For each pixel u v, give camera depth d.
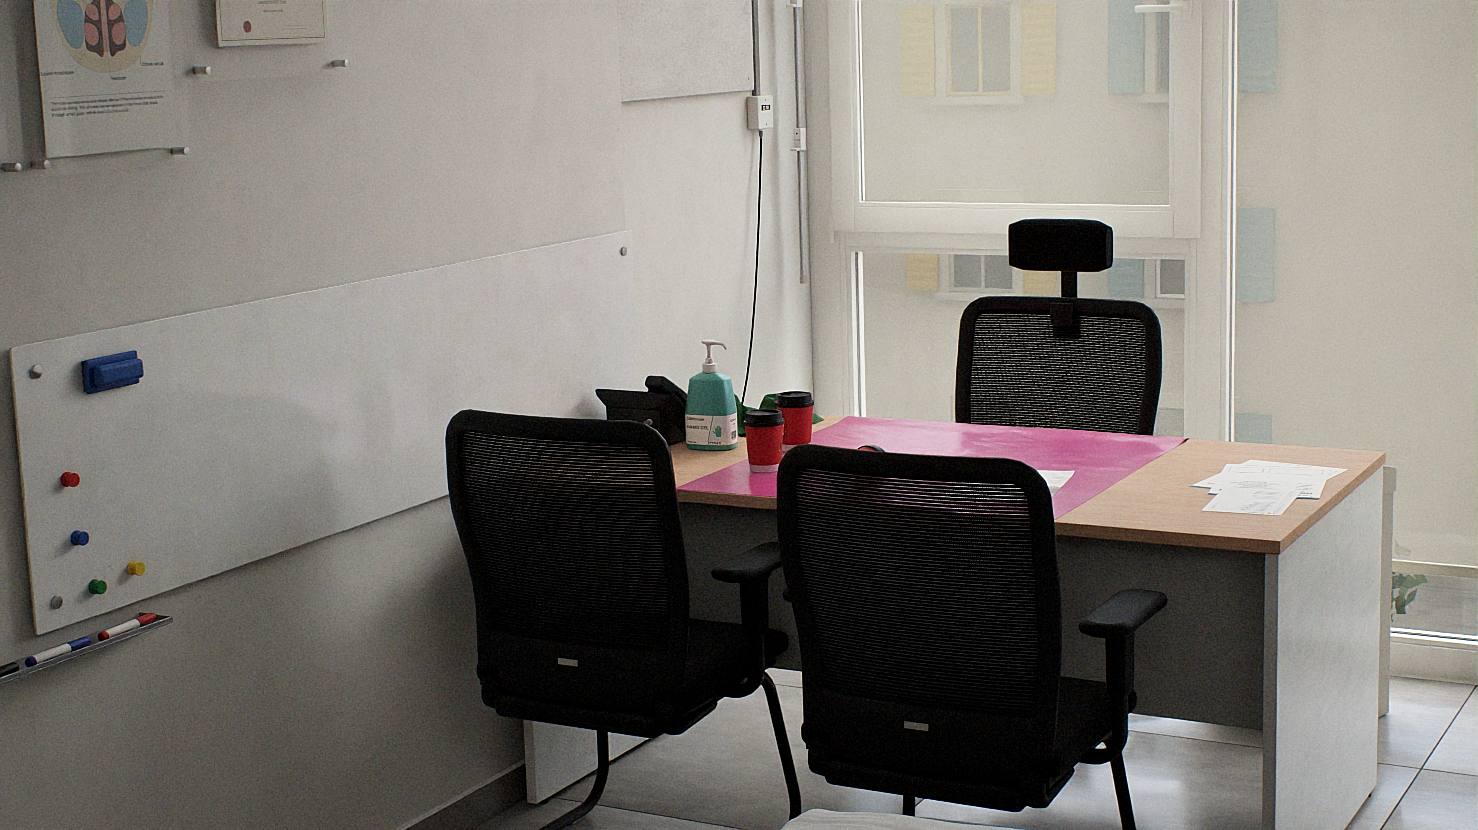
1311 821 4.211
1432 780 4.770
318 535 4.133
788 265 6.002
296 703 4.138
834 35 5.828
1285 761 4.004
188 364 3.796
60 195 3.543
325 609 4.198
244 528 3.948
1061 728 3.767
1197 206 5.541
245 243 3.940
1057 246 5.426
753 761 5.031
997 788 3.688
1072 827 4.563
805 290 6.102
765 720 5.323
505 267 4.627
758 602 4.196
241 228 3.928
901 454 3.597
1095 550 4.133
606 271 4.983
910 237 5.823
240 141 3.913
